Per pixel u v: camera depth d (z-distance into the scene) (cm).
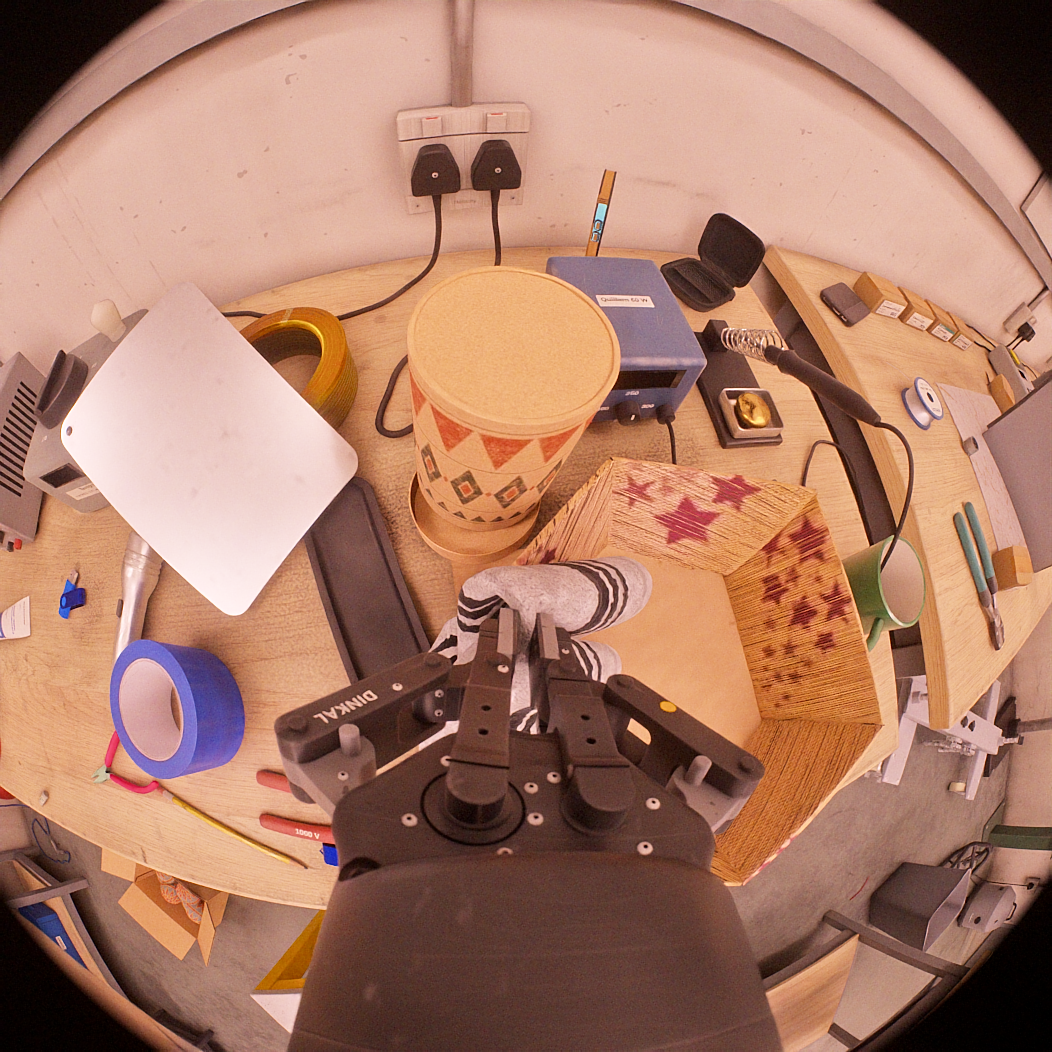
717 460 39.1
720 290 46.9
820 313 42.5
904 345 43.7
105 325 23.3
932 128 14.2
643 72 23.6
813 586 27.0
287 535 32.1
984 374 48.1
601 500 30.3
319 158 29.4
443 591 33.8
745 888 90.7
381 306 42.8
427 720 12.4
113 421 22.9
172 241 30.8
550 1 15.3
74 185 14.3
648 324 31.9
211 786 26.5
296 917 80.7
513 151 29.3
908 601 27.8
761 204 40.3
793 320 53.1
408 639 32.1
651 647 32.7
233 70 14.5
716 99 25.6
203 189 26.6
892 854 88.7
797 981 55.1
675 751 10.4
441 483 25.6
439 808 7.4
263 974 67.1
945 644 29.1
